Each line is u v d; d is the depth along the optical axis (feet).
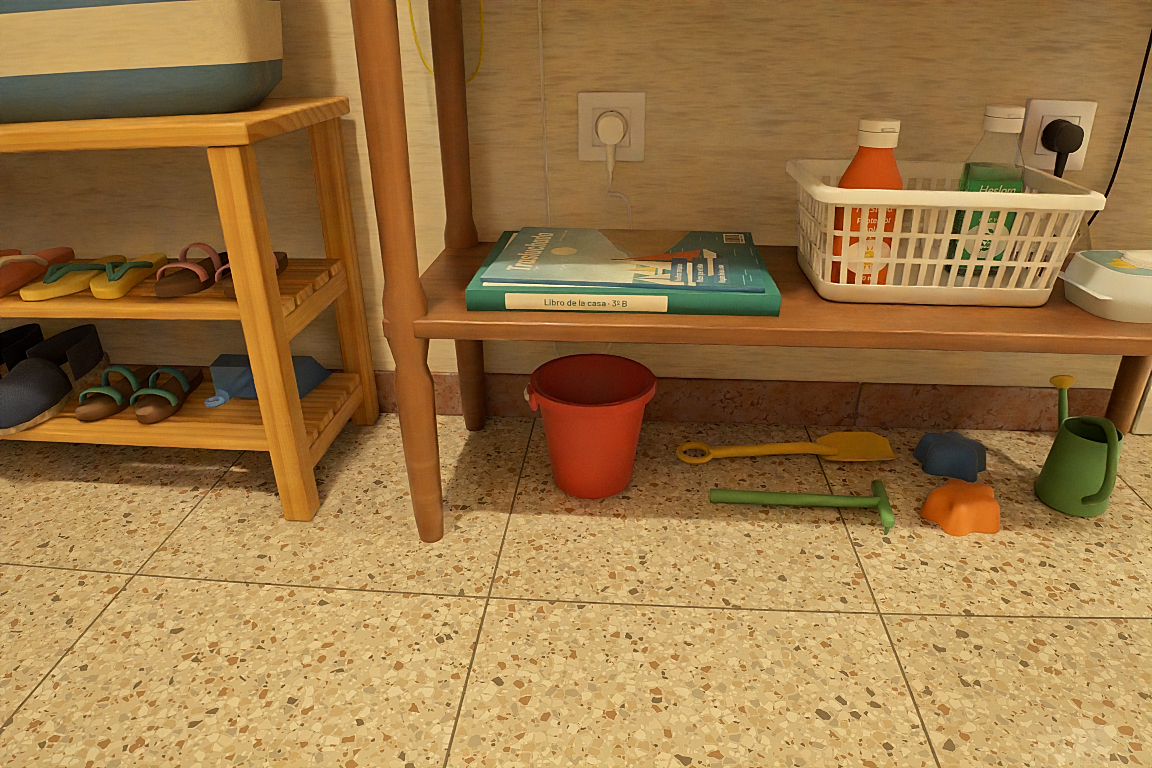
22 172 3.346
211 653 2.277
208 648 2.296
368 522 2.899
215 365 3.177
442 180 3.217
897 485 3.085
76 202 3.392
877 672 2.185
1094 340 2.213
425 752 1.961
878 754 1.929
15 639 2.311
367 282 3.453
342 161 3.117
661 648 2.294
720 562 2.662
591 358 3.159
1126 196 2.997
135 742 1.973
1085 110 2.836
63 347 3.450
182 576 2.606
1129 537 2.726
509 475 3.197
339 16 2.954
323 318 3.553
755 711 2.070
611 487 2.999
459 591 2.539
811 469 3.209
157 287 2.730
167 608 2.457
